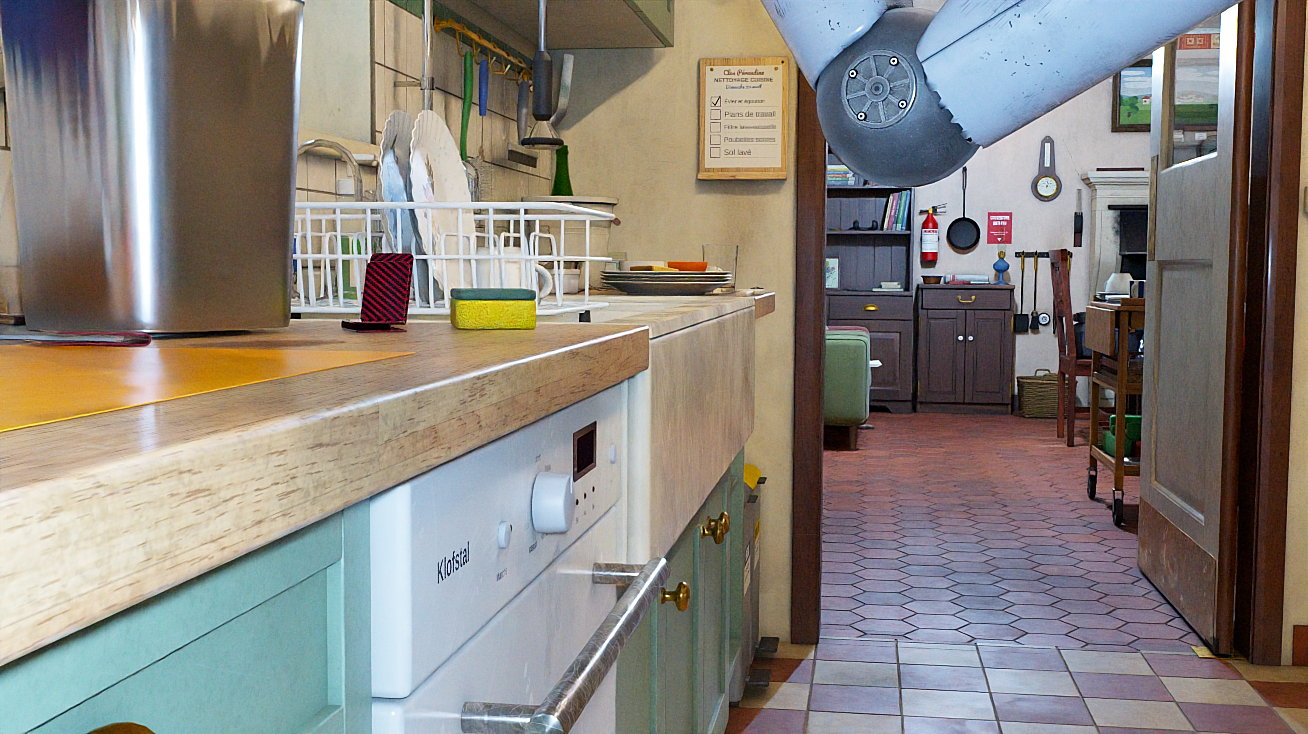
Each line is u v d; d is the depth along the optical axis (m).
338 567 0.631
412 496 0.674
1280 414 3.348
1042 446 7.561
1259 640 3.392
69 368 0.677
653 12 3.120
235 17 0.985
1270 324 3.339
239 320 1.010
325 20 2.305
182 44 0.946
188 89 0.953
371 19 2.299
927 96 0.731
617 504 1.263
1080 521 5.318
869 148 0.751
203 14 0.960
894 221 9.293
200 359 0.747
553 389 0.866
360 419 0.536
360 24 2.297
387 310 1.210
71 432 0.428
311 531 0.593
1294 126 3.299
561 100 2.356
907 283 9.506
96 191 0.941
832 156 9.522
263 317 1.031
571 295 2.465
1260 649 3.393
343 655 0.633
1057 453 7.276
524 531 0.898
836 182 9.336
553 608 1.005
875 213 9.505
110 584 0.360
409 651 0.676
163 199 0.945
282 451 0.464
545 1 2.345
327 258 1.402
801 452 3.525
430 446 0.622
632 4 2.897
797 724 2.933
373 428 0.550
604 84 3.550
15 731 0.388
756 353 3.540
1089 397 9.317
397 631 0.673
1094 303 5.692
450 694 0.756
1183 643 3.589
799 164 3.477
